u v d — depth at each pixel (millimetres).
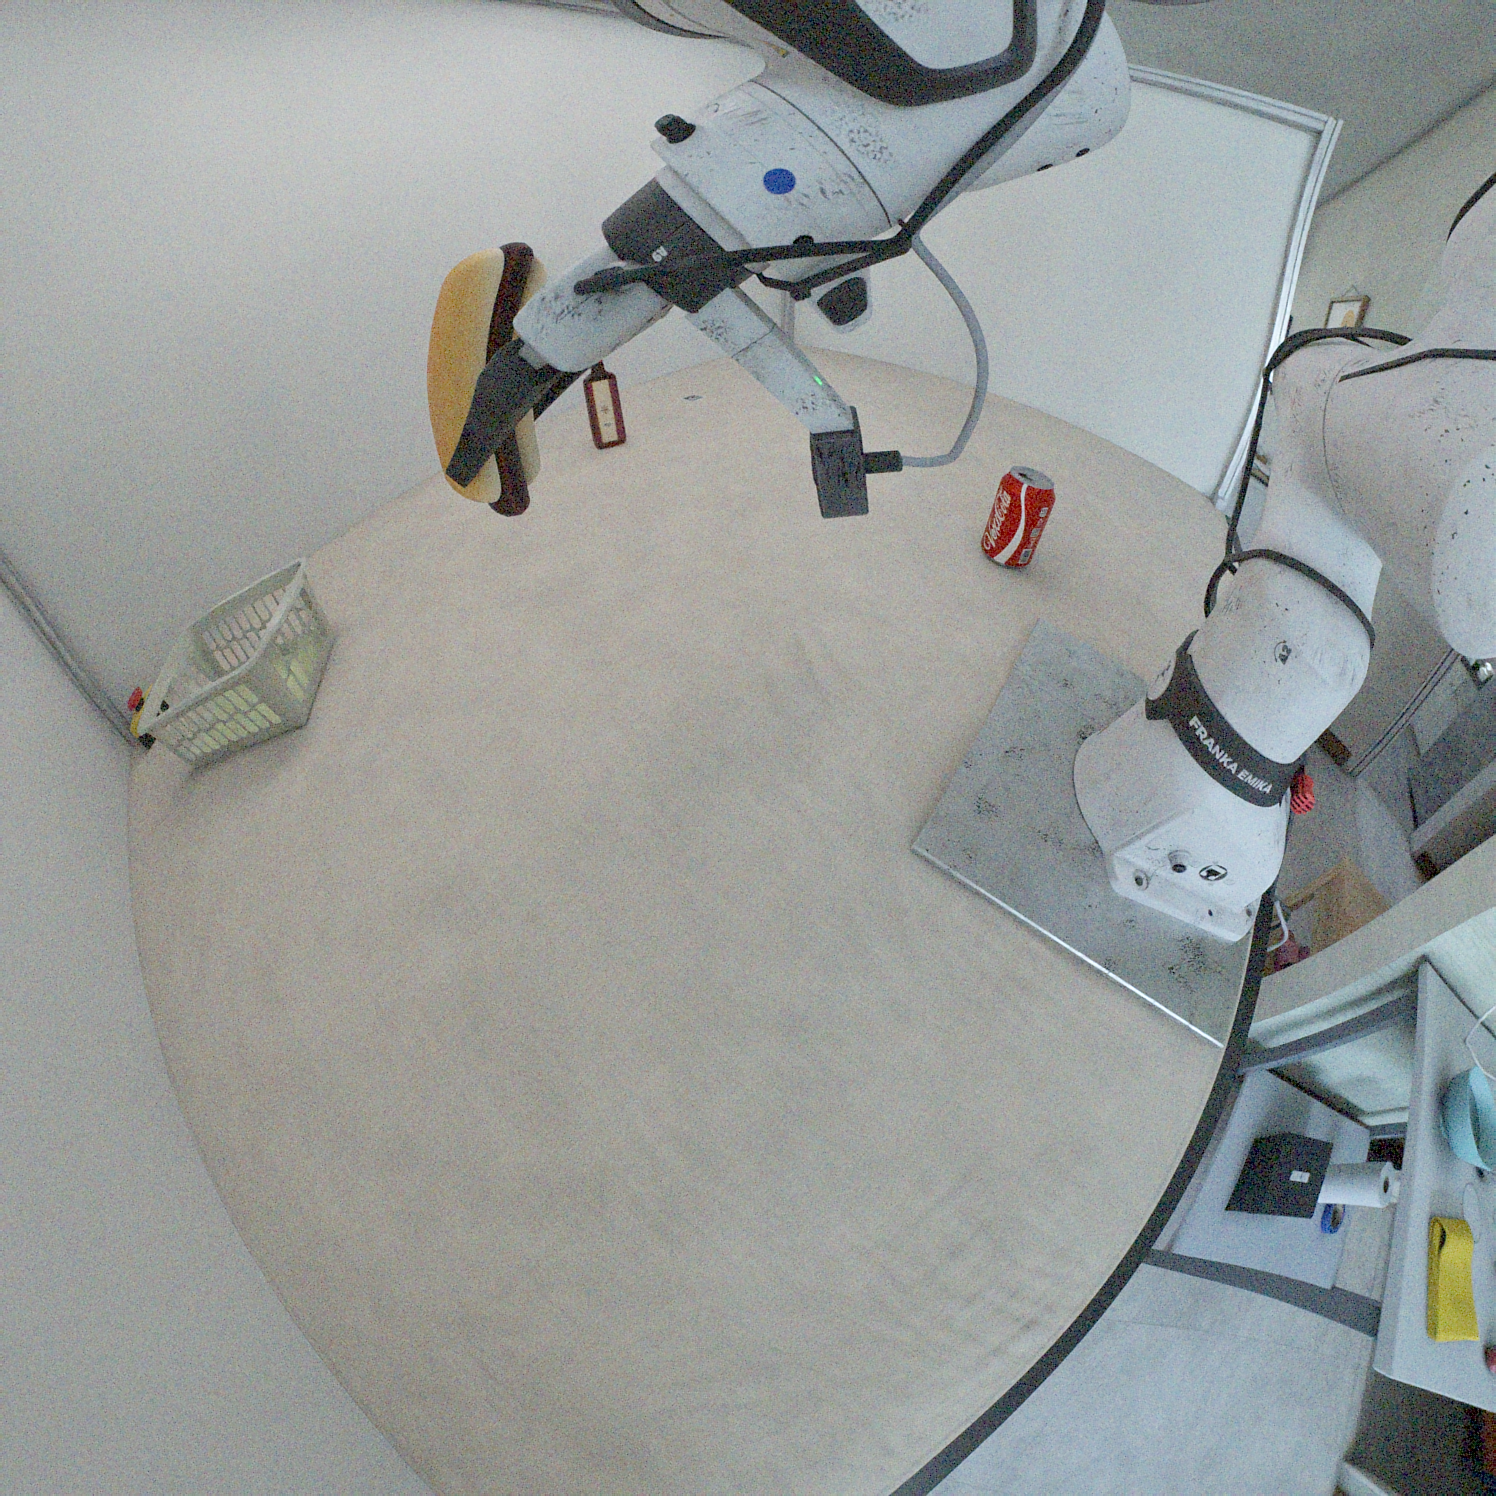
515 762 369
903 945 287
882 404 860
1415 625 592
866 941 289
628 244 120
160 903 253
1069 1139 201
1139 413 775
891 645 440
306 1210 132
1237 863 231
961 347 956
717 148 82
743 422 778
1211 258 356
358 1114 201
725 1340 135
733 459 679
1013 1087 228
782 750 375
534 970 277
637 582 499
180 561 387
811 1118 228
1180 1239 337
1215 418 638
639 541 546
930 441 745
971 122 59
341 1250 121
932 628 455
